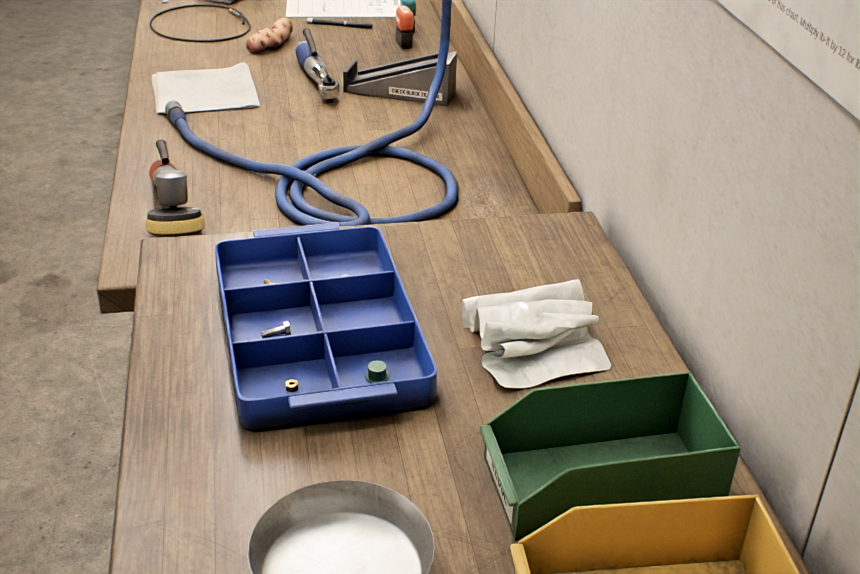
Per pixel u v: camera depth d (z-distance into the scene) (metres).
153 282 1.205
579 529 0.839
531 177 1.651
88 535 2.271
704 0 1.049
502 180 1.705
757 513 0.841
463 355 1.109
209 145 1.739
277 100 1.936
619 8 1.284
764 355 0.976
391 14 2.331
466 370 1.088
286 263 1.238
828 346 0.865
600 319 1.171
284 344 1.068
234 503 0.923
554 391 0.952
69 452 2.482
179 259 1.247
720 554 0.876
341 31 2.240
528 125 1.668
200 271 1.227
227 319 1.081
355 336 1.084
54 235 3.284
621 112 1.302
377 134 1.831
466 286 1.218
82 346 2.821
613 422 0.988
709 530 0.858
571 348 1.109
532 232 1.324
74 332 2.871
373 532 0.881
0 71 4.331
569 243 1.305
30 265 3.139
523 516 0.882
